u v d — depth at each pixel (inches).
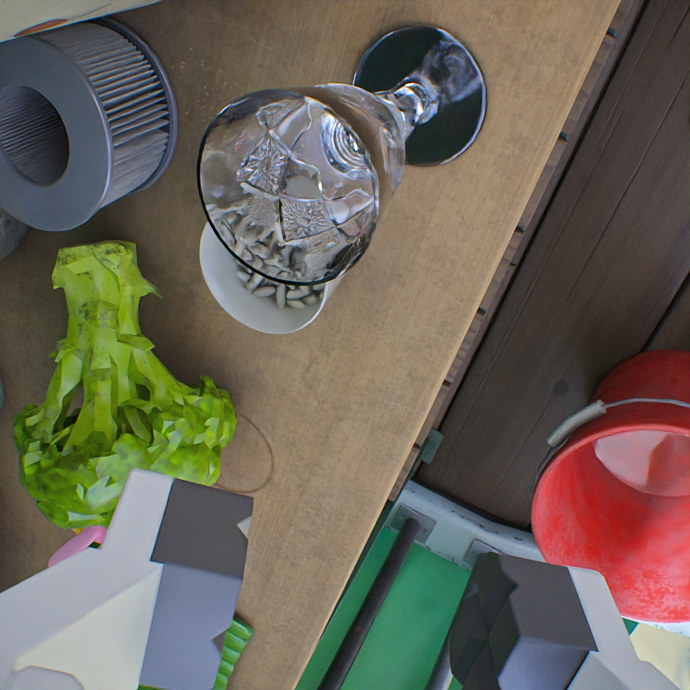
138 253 20.54
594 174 36.29
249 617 26.49
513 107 15.25
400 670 44.99
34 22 10.92
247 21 16.34
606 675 3.33
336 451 21.37
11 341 24.13
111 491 17.36
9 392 25.40
